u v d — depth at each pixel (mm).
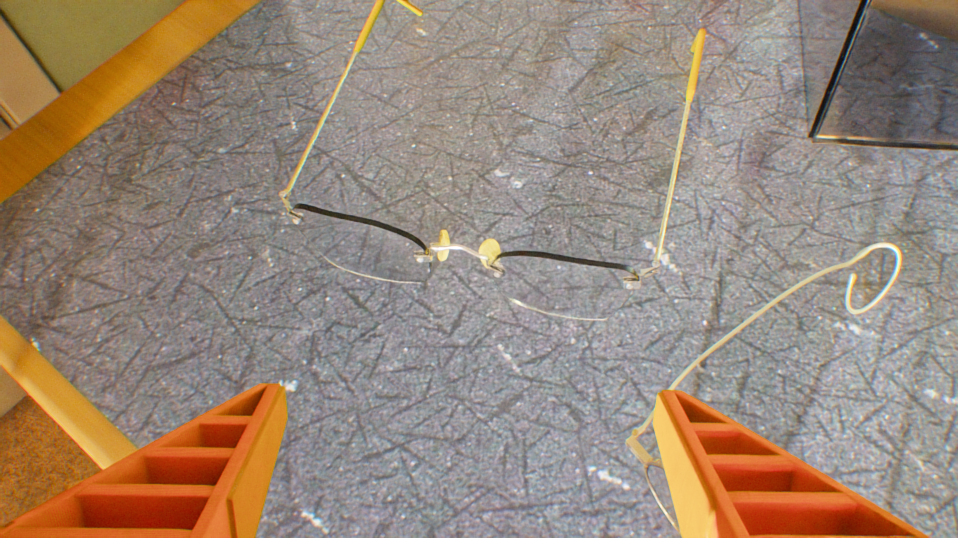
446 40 350
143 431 268
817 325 269
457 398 265
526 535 241
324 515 249
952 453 244
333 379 272
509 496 247
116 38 979
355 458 257
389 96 336
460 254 294
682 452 160
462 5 361
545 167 311
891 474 242
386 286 289
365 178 315
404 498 250
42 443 1201
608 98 326
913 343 263
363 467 256
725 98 322
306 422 265
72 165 330
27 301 298
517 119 324
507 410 262
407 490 251
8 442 1206
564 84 332
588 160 311
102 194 321
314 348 279
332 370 274
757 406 256
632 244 290
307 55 352
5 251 310
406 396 267
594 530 240
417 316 282
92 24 945
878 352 262
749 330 270
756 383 260
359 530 246
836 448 247
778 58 330
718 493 143
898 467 243
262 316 287
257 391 175
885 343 264
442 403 265
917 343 263
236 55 356
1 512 1152
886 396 254
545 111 325
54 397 278
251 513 152
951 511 235
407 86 338
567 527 241
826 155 304
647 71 332
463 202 305
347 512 249
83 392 277
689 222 293
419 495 250
